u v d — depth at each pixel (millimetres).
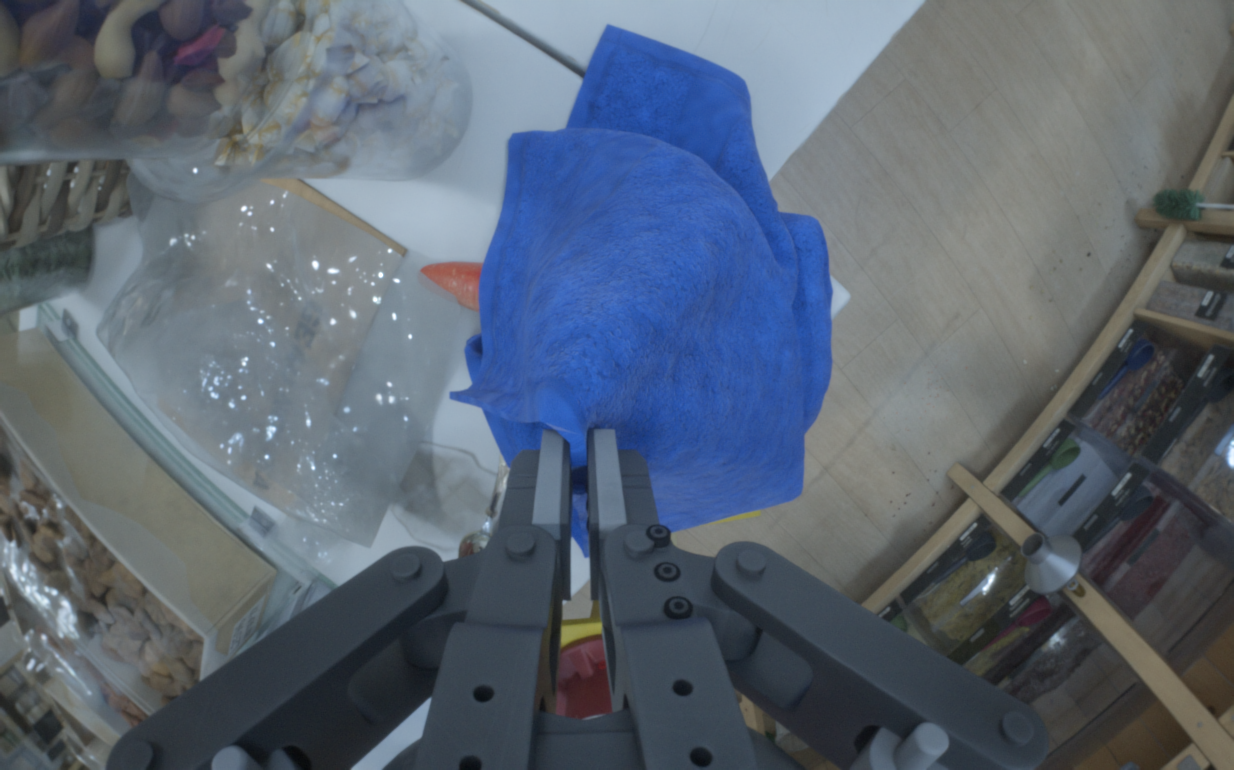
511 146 230
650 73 216
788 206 994
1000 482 991
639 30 214
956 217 967
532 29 216
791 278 208
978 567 1013
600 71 218
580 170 211
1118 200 898
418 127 203
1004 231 964
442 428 293
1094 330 1015
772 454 226
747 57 215
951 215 967
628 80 218
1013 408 1103
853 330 1072
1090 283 978
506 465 286
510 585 71
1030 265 983
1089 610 623
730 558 79
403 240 256
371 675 71
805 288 224
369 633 59
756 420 202
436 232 254
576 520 302
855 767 56
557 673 79
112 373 301
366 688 69
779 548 1272
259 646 53
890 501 1207
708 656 56
